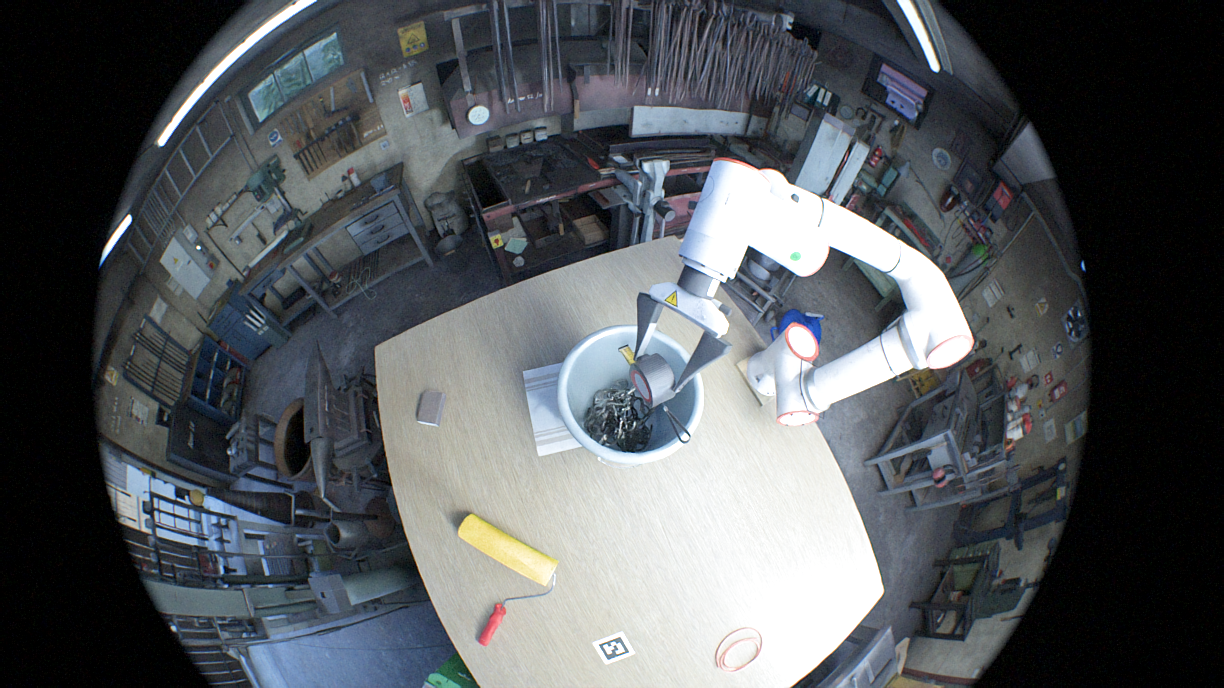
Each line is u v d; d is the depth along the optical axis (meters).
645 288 1.003
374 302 2.169
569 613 0.551
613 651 0.495
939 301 0.241
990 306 0.868
